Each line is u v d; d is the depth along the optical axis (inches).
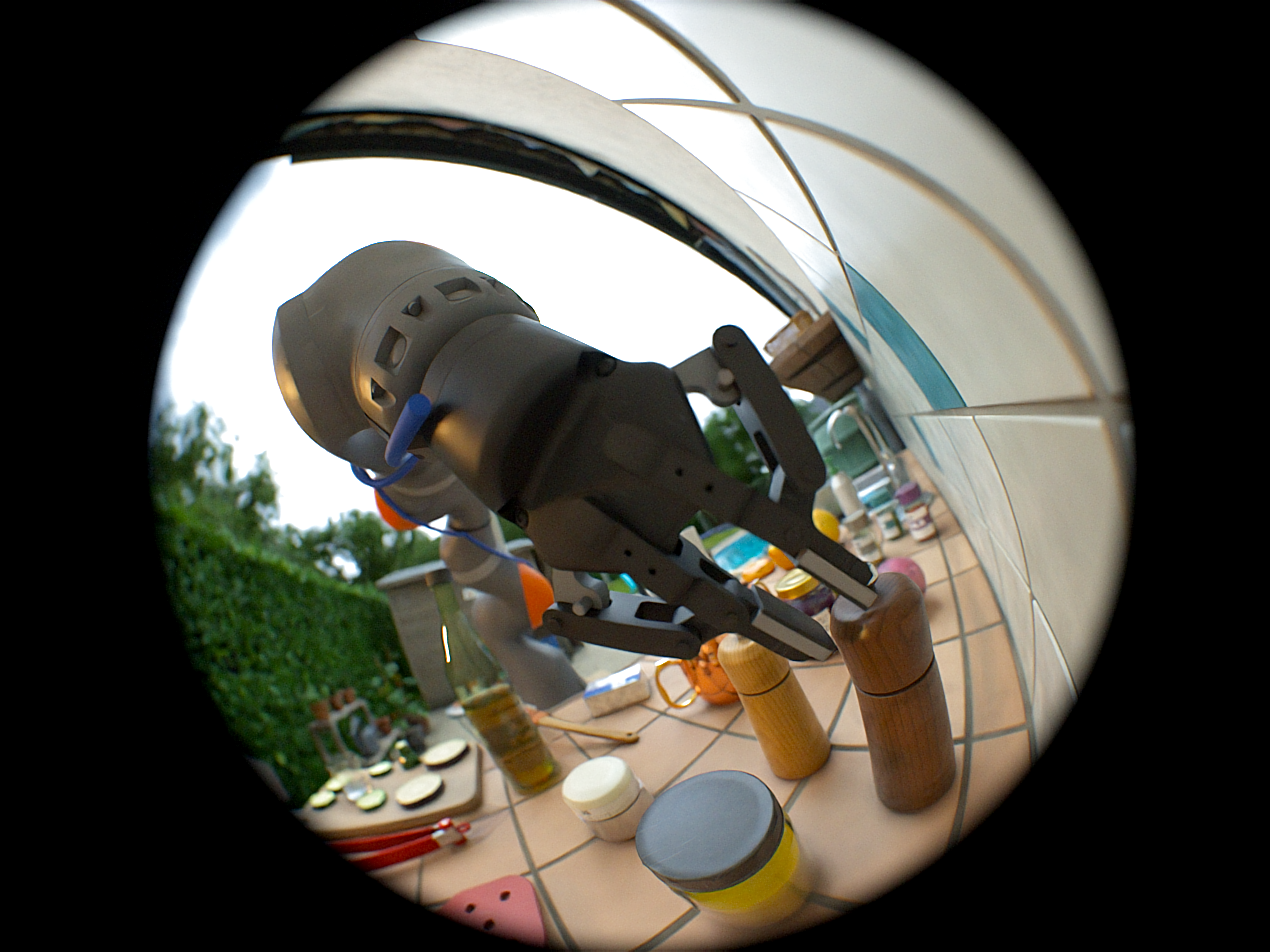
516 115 10.03
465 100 6.02
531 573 25.16
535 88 3.66
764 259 33.42
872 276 2.97
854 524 14.67
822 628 3.25
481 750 9.88
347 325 2.82
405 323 2.69
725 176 4.00
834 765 3.66
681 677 14.20
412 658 98.89
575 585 3.78
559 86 3.29
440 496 15.62
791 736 4.39
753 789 2.39
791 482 2.93
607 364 3.49
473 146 23.23
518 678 20.47
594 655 133.29
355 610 89.13
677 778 5.90
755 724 5.03
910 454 34.63
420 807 3.56
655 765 6.95
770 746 4.58
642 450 2.97
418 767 6.63
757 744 6.17
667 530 3.24
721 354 3.07
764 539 2.93
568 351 3.01
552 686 20.63
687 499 2.95
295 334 2.22
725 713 8.89
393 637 128.08
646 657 20.12
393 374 2.84
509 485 3.21
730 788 2.62
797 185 2.21
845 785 2.81
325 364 2.92
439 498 15.57
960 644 4.13
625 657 112.85
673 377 3.31
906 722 1.97
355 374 2.97
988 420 1.97
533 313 4.47
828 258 4.31
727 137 2.01
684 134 2.67
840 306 8.22
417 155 45.35
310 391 2.81
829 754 4.16
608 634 3.35
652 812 2.51
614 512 3.38
